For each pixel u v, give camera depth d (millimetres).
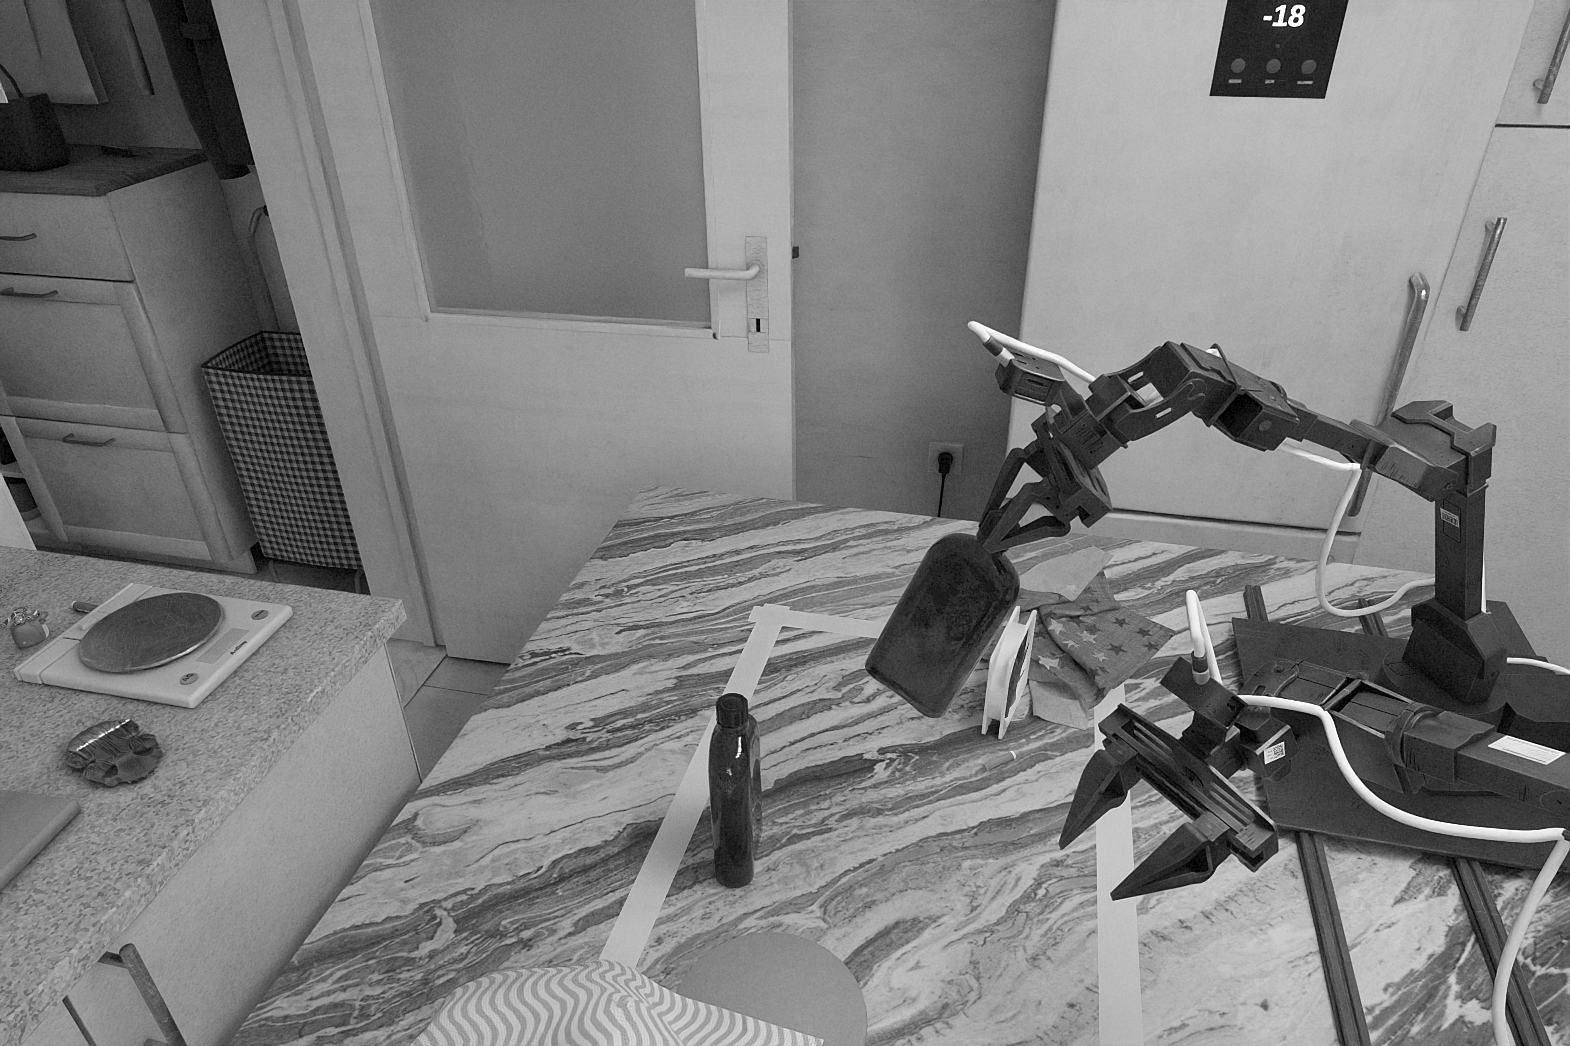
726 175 1824
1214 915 1041
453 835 1144
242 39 1924
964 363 2431
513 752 1253
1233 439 859
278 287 2760
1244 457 1712
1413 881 1073
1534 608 1802
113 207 2338
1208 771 763
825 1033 927
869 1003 964
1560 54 1359
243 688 1103
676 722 1294
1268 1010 952
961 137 2178
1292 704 757
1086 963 997
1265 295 1575
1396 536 1792
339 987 986
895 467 2614
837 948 1015
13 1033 784
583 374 2086
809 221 2343
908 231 2304
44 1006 809
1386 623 1446
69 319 2517
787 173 1802
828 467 2658
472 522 2337
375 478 2395
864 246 2343
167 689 1079
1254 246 1543
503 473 2250
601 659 1403
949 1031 939
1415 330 1503
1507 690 1202
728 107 1764
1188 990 971
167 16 2305
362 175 1957
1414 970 985
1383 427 1004
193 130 2580
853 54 2143
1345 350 1589
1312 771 1171
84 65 2452
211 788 980
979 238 2276
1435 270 1504
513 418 2172
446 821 1161
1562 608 1790
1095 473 894
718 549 1634
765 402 2039
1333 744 723
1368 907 1046
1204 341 1631
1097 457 882
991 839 1128
